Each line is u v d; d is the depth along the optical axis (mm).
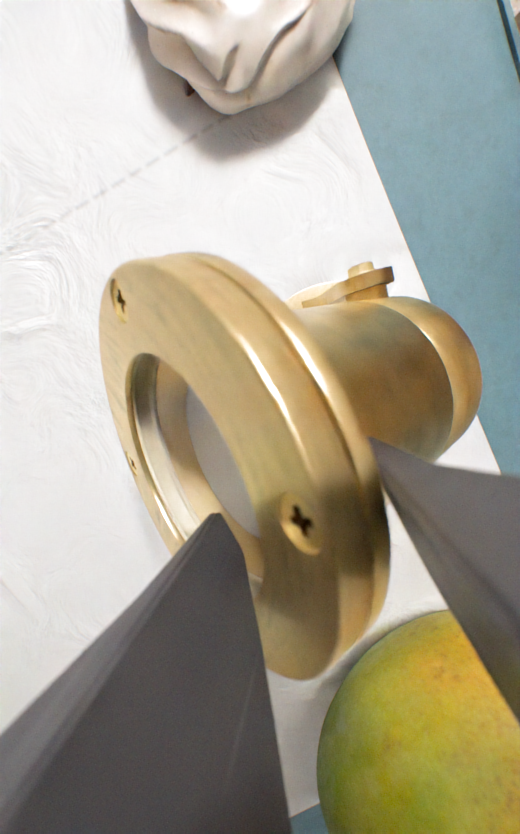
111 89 165
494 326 193
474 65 169
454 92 171
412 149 175
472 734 138
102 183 172
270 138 171
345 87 169
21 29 160
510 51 172
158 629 51
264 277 183
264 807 53
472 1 165
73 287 181
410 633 184
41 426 194
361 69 168
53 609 216
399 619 226
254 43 140
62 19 160
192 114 168
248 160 173
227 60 143
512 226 183
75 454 198
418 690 156
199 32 138
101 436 196
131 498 204
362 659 194
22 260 178
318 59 152
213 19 137
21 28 160
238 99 153
